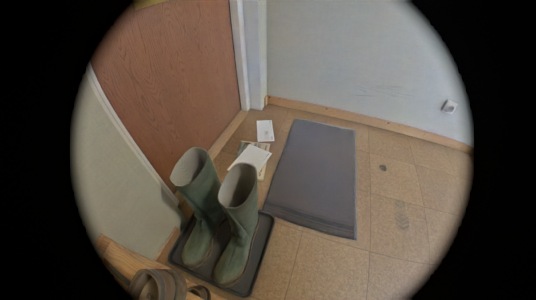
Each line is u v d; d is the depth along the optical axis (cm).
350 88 113.8
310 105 131.6
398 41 85.3
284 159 102.3
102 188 37.1
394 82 101.0
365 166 100.7
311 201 85.0
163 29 55.9
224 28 88.6
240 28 94.2
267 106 140.6
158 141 68.6
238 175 55.1
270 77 127.8
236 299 58.1
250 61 111.4
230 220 51.4
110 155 37.8
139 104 56.2
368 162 102.7
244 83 118.2
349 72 107.0
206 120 96.8
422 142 115.7
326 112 131.2
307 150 108.0
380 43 89.6
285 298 58.7
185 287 30.6
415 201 84.9
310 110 134.6
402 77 97.2
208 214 64.1
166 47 59.7
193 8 65.0
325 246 71.4
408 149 110.7
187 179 58.0
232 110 122.5
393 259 66.6
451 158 105.6
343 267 65.7
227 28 91.0
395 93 105.2
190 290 47.4
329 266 66.1
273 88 133.3
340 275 63.7
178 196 85.3
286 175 94.9
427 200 85.0
